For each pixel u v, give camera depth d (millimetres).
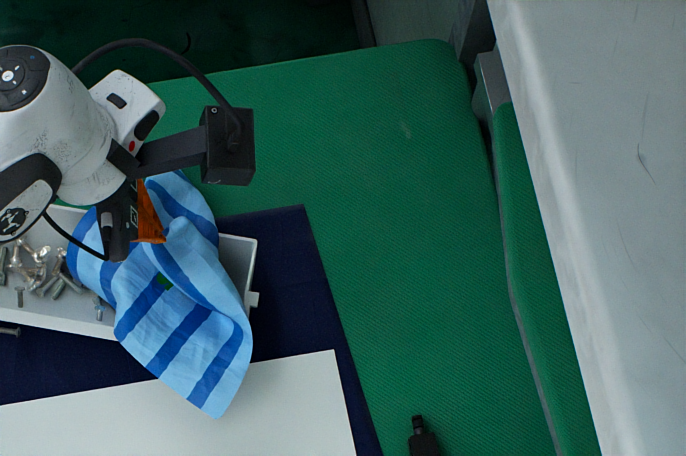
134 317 1886
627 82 880
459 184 2012
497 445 1923
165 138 1654
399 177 2015
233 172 1629
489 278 1979
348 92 2046
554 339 1820
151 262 1919
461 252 1988
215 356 1896
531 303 1831
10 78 1517
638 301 846
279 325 1963
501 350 1955
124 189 1690
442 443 1924
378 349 1956
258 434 1926
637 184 864
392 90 2047
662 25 889
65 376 1947
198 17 3090
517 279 1841
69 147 1566
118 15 3092
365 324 1964
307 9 3093
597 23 889
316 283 1977
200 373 1893
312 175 2016
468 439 1925
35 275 1956
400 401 1938
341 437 1925
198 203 1933
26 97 1506
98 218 1701
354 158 2022
